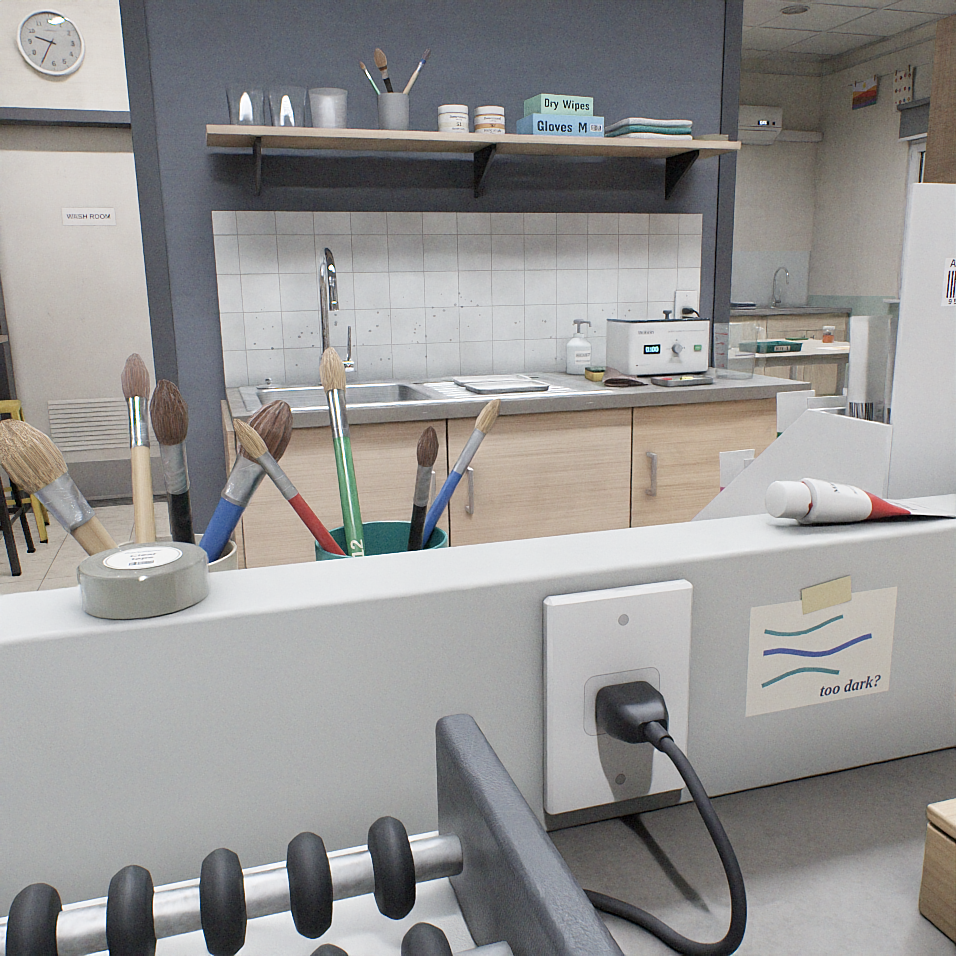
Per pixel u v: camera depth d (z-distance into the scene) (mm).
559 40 2499
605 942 194
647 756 435
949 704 500
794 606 453
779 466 687
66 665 352
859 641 471
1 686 347
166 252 2302
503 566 420
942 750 508
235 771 382
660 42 2587
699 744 454
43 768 358
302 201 2383
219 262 2322
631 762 432
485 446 2065
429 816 415
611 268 2650
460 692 407
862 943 362
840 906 384
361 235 2415
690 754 453
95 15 4380
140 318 4865
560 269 2603
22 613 370
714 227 2758
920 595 477
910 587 474
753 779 469
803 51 7380
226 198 2326
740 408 2248
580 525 2180
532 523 2141
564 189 2591
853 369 623
